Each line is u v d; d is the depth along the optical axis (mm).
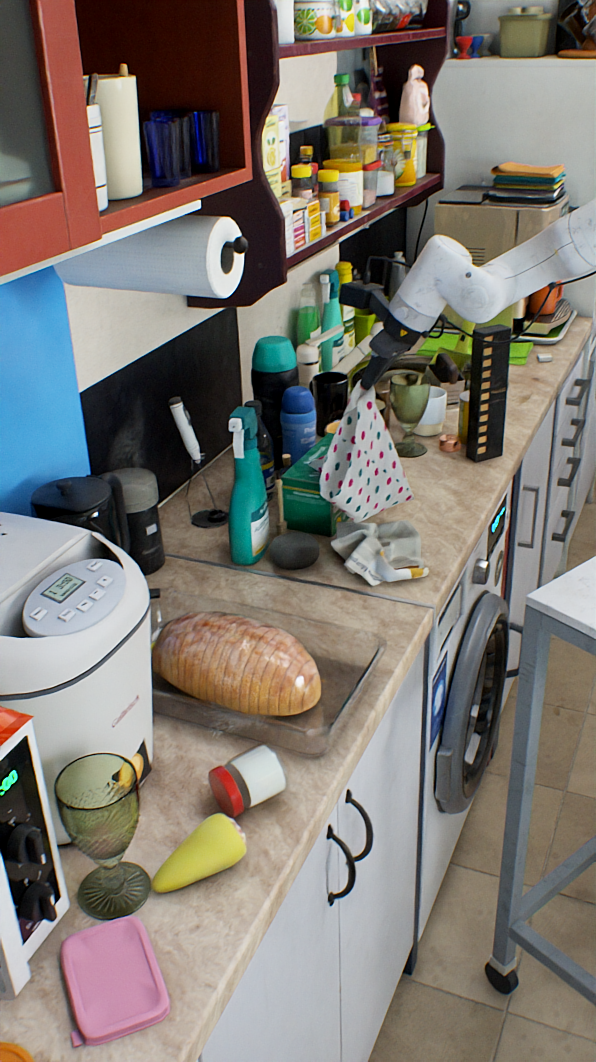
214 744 1282
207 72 1306
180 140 1365
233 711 1340
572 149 2748
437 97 2827
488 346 1921
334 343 2478
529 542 2372
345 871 1393
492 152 2836
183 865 1059
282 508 1787
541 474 2561
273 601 1586
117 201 1140
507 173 2626
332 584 1627
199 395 1982
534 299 2754
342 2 1896
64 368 1551
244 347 2136
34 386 1489
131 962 980
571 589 1558
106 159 1118
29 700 992
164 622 1541
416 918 1963
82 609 1036
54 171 953
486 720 2236
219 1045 1035
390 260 1540
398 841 1682
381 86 2512
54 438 1557
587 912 2142
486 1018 1925
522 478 2283
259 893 1064
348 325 2561
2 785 886
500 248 2655
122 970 972
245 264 1785
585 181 2772
